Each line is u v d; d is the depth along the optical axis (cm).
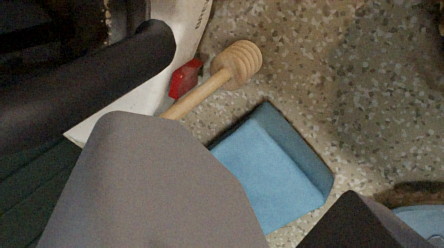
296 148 24.0
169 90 23.7
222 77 21.6
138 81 14.8
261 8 23.0
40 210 113.4
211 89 20.6
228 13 24.0
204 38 25.3
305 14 22.2
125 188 5.8
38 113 11.4
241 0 23.3
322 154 25.3
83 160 7.5
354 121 23.5
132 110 24.7
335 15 21.5
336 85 23.1
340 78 22.8
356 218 10.7
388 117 22.6
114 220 5.1
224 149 24.6
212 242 5.5
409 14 20.0
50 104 11.6
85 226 5.2
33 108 11.3
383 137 23.2
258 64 24.1
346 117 23.6
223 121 27.3
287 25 22.8
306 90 24.0
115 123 7.9
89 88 12.7
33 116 11.3
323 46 22.5
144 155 7.1
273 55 23.9
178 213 5.8
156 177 6.5
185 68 23.7
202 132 28.4
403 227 10.4
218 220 6.1
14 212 101.1
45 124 11.5
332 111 23.8
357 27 21.3
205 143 28.7
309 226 28.0
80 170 7.2
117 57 14.0
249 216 6.6
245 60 22.5
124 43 14.7
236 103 26.3
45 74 12.4
